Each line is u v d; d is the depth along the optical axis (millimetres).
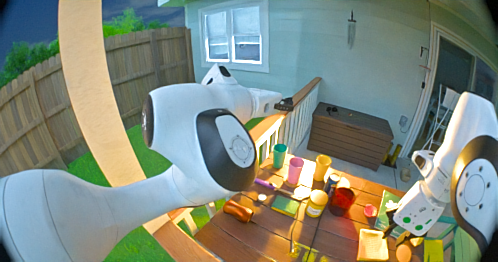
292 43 2199
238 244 536
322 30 1863
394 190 647
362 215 576
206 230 587
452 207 59
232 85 281
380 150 1566
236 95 267
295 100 1337
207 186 184
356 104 2023
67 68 154
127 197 174
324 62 2058
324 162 810
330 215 614
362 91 1894
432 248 348
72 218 62
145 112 178
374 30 1446
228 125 203
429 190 147
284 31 2177
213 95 233
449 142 113
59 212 52
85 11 141
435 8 661
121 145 288
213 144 179
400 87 1518
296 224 600
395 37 1301
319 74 2177
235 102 261
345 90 2045
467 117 73
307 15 1874
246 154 201
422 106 1373
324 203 574
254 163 202
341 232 529
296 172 745
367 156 1700
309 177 834
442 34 770
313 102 2204
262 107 322
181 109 186
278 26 2186
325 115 1880
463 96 82
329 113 1871
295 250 497
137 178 336
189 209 565
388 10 1188
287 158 983
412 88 1402
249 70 2811
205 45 3146
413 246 332
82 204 82
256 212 668
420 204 160
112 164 274
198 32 3083
